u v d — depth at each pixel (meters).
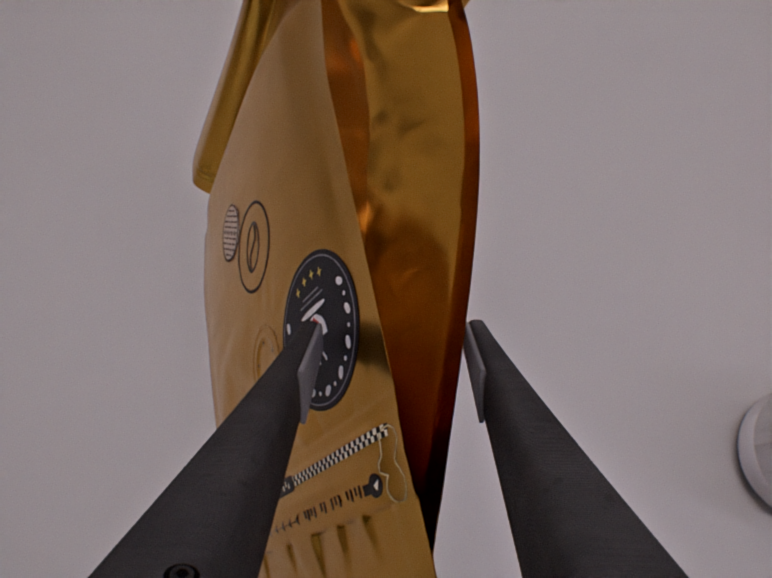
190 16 0.439
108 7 0.440
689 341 0.370
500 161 0.407
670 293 0.380
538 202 0.398
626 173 0.407
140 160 0.400
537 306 0.375
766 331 0.373
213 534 0.072
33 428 0.344
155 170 0.398
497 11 0.448
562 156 0.410
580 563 0.066
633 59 0.437
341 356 0.150
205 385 0.354
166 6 0.442
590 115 0.421
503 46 0.438
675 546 0.332
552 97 0.425
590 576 0.064
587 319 0.373
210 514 0.075
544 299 0.376
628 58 0.437
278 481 0.100
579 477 0.081
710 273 0.385
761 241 0.393
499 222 0.393
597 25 0.446
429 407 0.145
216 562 0.069
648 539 0.069
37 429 0.343
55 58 0.425
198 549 0.069
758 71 0.437
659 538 0.333
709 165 0.410
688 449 0.349
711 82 0.433
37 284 0.371
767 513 0.339
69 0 0.442
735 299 0.380
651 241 0.391
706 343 0.370
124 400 0.350
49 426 0.344
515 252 0.386
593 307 0.376
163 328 0.364
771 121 0.423
